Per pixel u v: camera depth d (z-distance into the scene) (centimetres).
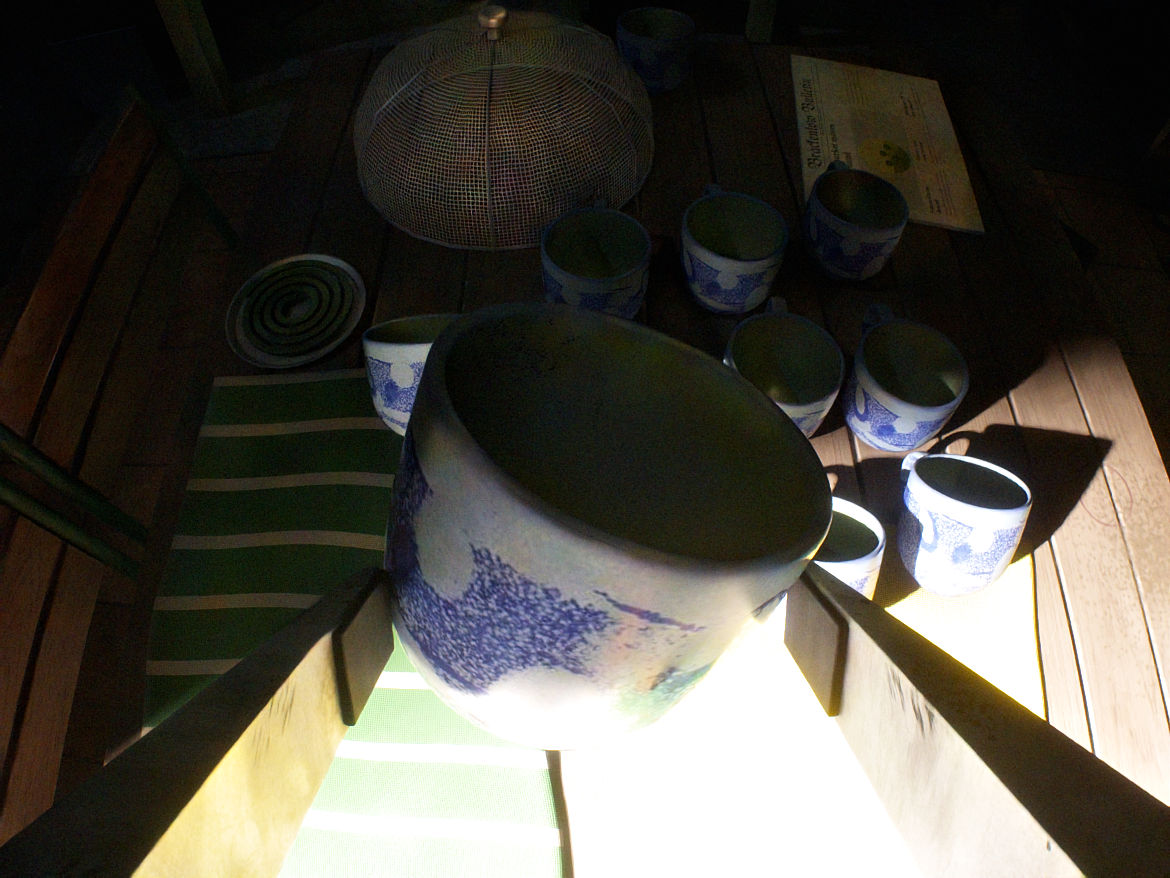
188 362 151.3
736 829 42.8
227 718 8.6
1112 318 159.5
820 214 58.7
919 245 68.1
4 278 166.9
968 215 69.8
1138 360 153.1
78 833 5.9
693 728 46.1
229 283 65.5
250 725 8.5
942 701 8.8
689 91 80.0
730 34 216.1
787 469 16.3
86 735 110.9
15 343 57.2
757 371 57.8
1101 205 181.3
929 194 71.1
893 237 57.9
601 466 20.3
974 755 7.5
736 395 17.7
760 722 46.3
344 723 12.3
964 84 83.8
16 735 52.1
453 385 16.0
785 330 54.2
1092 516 53.3
